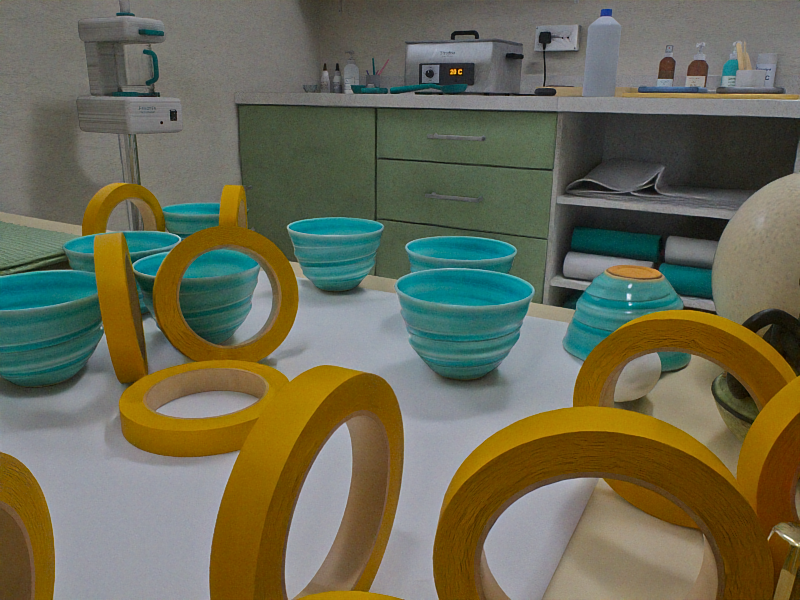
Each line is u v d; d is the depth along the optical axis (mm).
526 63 2382
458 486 224
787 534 217
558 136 1892
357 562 279
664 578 305
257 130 2419
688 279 1842
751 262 482
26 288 525
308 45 2742
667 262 1920
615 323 533
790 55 1981
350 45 2728
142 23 1629
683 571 310
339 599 144
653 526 342
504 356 501
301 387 234
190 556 312
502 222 2024
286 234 2471
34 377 471
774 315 372
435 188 2111
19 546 230
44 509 242
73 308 459
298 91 2734
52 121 1863
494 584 247
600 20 1777
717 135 2118
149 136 2147
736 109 1626
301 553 316
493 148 1980
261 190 2480
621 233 1976
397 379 510
